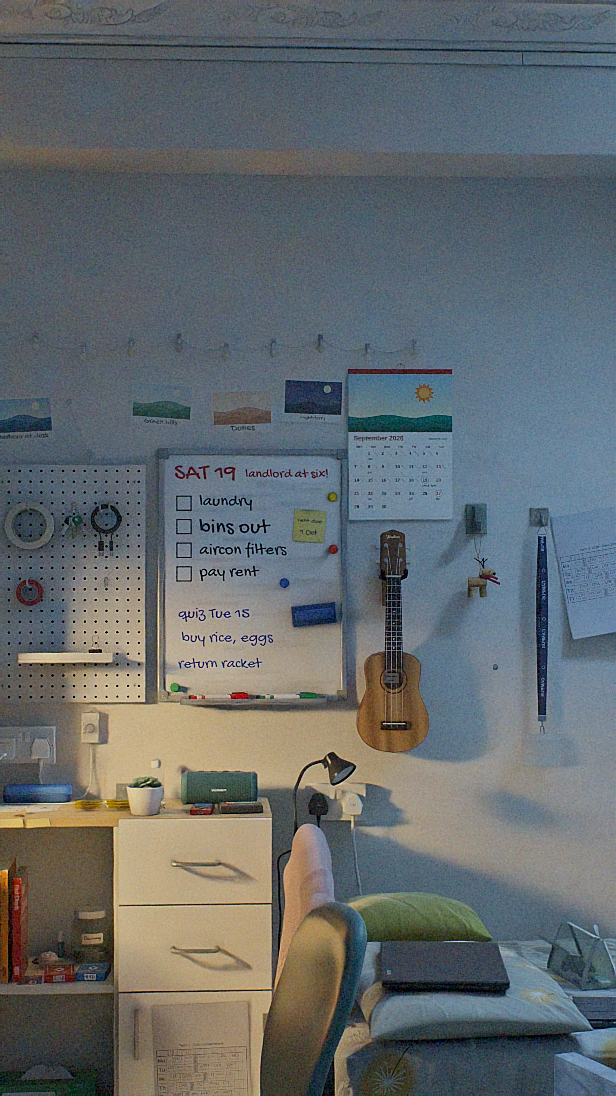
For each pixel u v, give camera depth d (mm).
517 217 4356
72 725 4296
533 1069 3309
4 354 4285
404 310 4341
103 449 4299
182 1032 3974
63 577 4272
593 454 4368
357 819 4302
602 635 4370
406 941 3723
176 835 3974
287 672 4317
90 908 4210
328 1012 2678
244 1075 3982
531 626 4360
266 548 4313
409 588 4343
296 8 4005
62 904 4281
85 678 4276
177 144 4045
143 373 4304
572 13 4042
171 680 4301
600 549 4368
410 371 4337
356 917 2753
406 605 4342
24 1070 4276
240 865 3982
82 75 4032
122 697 4281
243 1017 3981
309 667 4320
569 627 4366
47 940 4279
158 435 4307
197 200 4311
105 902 4287
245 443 4319
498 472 4355
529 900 4361
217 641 4307
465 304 4349
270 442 4322
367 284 4335
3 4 3969
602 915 4372
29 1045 4277
